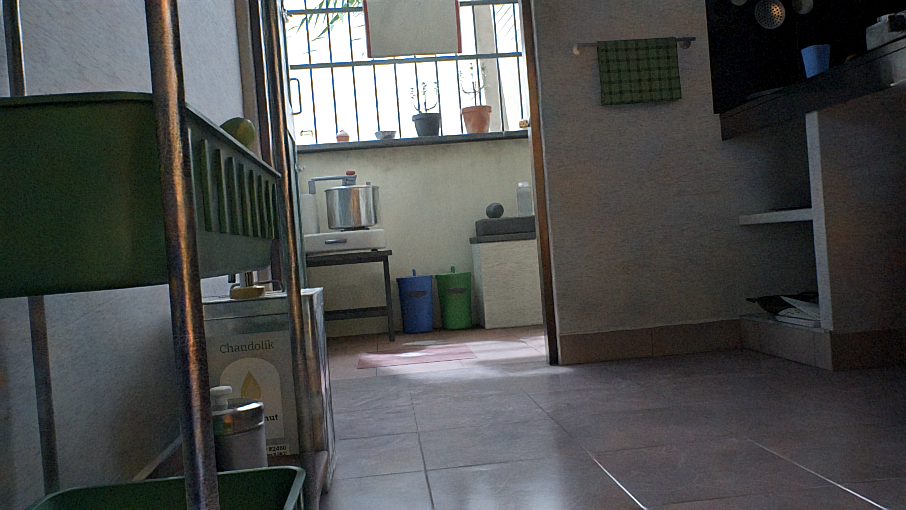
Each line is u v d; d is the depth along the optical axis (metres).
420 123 3.927
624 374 2.245
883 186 2.054
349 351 3.293
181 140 0.384
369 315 3.516
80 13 1.082
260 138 2.436
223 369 1.319
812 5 2.512
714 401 1.808
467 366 2.627
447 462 1.474
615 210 2.520
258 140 2.422
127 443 1.132
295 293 0.843
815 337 2.111
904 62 1.655
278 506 0.836
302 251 3.336
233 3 2.380
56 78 0.981
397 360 2.890
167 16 0.382
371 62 4.049
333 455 1.503
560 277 2.504
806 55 2.123
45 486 0.821
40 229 0.395
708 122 2.547
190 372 0.383
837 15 2.582
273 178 0.799
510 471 1.384
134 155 0.400
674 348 2.533
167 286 1.405
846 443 1.391
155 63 0.381
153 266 0.414
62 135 0.390
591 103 2.511
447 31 3.572
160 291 1.359
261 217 0.704
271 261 2.439
